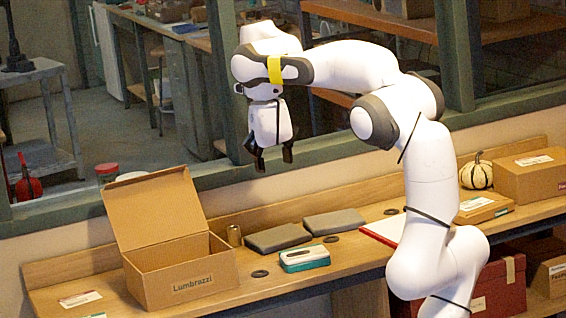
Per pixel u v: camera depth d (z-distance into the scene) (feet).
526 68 14.367
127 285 9.133
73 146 22.923
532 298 10.308
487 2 13.270
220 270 8.863
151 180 9.405
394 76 7.571
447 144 7.309
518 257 9.877
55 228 9.450
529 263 10.486
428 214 7.367
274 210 10.105
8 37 31.466
